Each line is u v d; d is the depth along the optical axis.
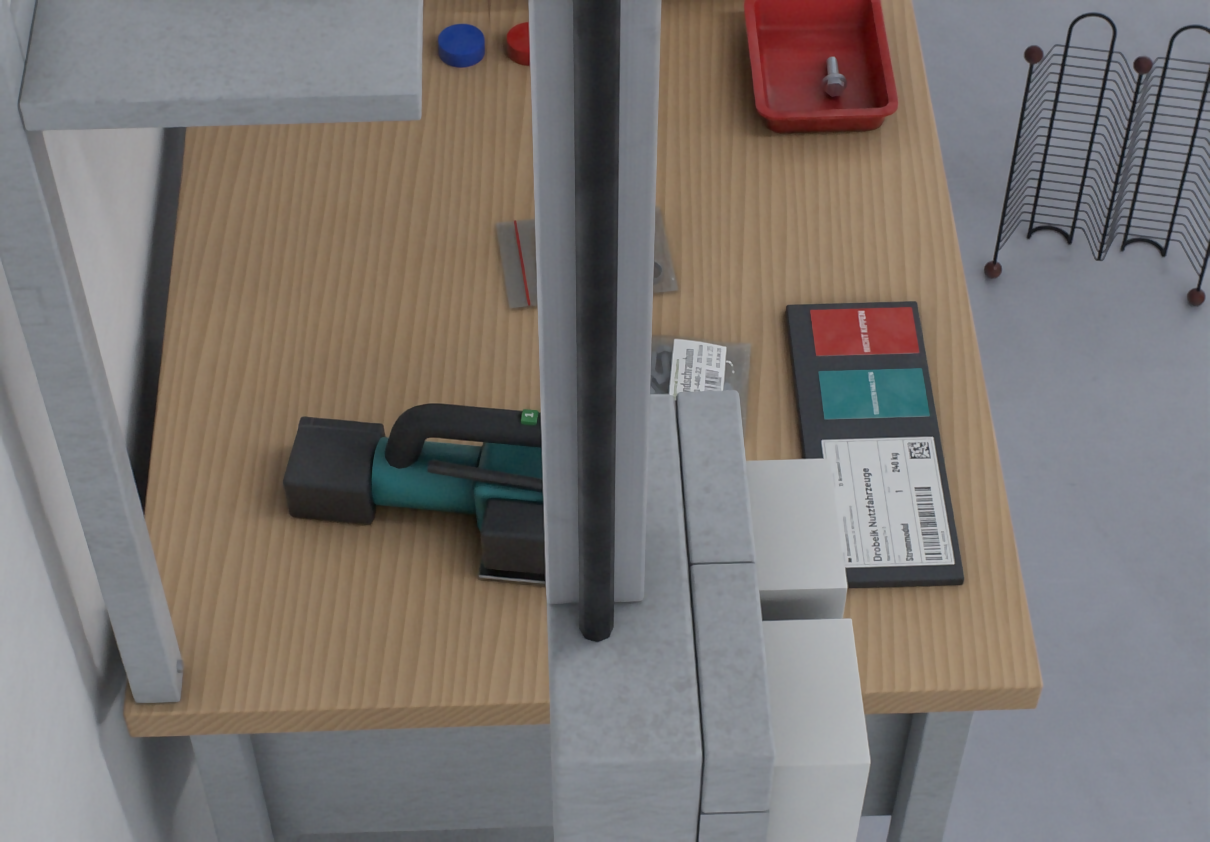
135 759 2.189
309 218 2.355
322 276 2.303
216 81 1.435
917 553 2.065
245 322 2.265
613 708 0.909
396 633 2.029
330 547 2.089
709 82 2.481
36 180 1.478
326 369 2.225
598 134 0.703
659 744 0.898
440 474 2.046
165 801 2.352
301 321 2.265
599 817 0.929
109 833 2.050
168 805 2.369
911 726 2.188
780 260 2.313
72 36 1.463
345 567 2.075
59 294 1.564
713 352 2.205
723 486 0.979
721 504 0.973
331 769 2.234
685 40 2.524
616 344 0.792
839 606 0.998
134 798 2.178
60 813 1.849
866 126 2.420
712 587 0.946
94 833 1.983
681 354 2.198
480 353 2.237
